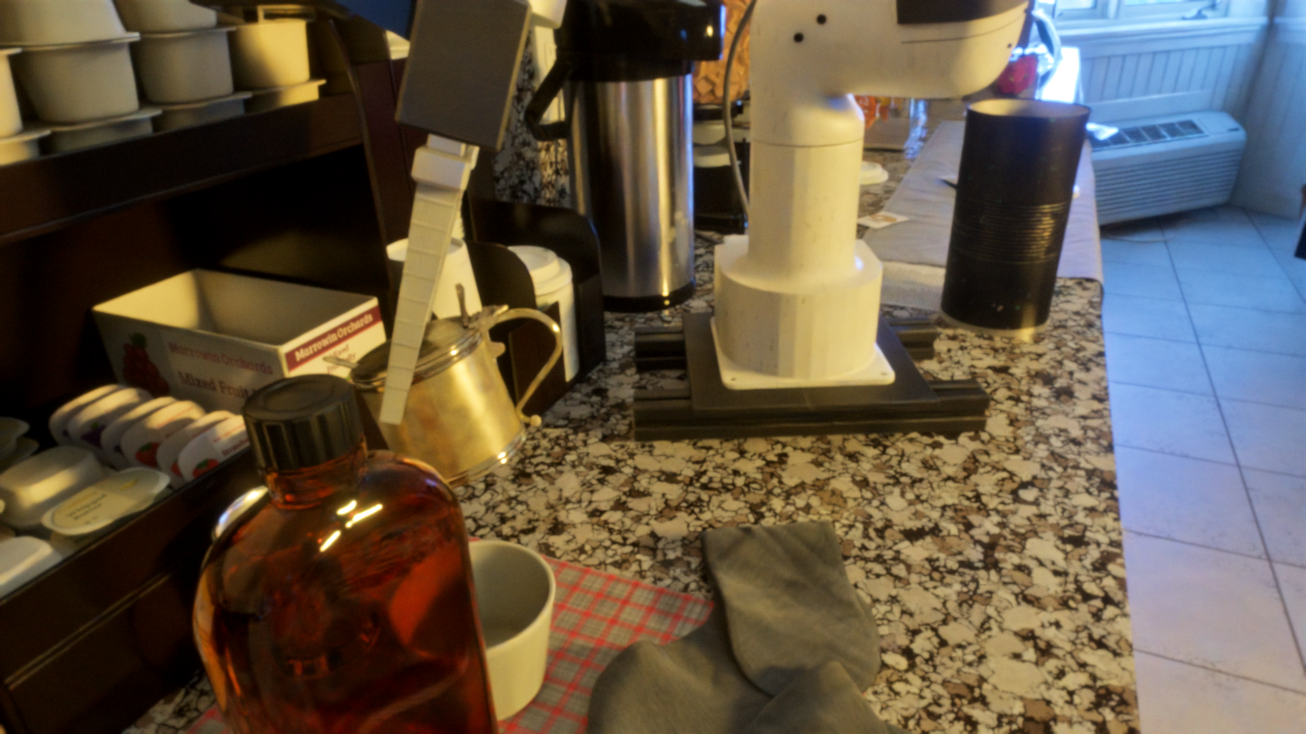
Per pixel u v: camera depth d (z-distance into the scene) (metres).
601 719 0.372
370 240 0.506
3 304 0.476
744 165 0.972
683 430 0.610
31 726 0.354
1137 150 3.582
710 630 0.436
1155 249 3.621
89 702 0.376
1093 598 0.453
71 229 0.503
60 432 0.482
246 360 0.470
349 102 0.462
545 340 0.642
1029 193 0.700
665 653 0.415
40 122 0.358
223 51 0.403
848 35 0.506
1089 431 0.607
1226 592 1.712
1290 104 3.857
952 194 1.200
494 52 0.274
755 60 0.553
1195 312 2.997
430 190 0.290
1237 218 3.976
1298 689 1.486
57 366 0.508
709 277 0.927
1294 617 1.643
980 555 0.488
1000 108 0.764
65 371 0.513
